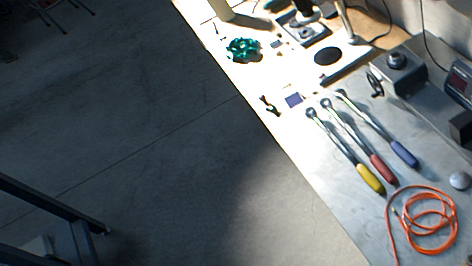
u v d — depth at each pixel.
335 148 1.233
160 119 2.652
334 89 1.376
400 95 1.285
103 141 2.595
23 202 2.385
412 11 1.548
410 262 1.006
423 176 1.143
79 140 2.624
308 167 1.204
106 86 2.900
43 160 2.558
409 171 1.157
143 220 2.223
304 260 1.989
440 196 1.101
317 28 1.732
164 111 2.690
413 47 1.452
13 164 2.567
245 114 2.593
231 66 1.662
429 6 1.419
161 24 3.263
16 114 2.835
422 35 1.484
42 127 2.731
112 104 2.785
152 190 2.332
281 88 1.556
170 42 3.113
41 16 3.357
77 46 3.217
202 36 1.799
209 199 2.253
